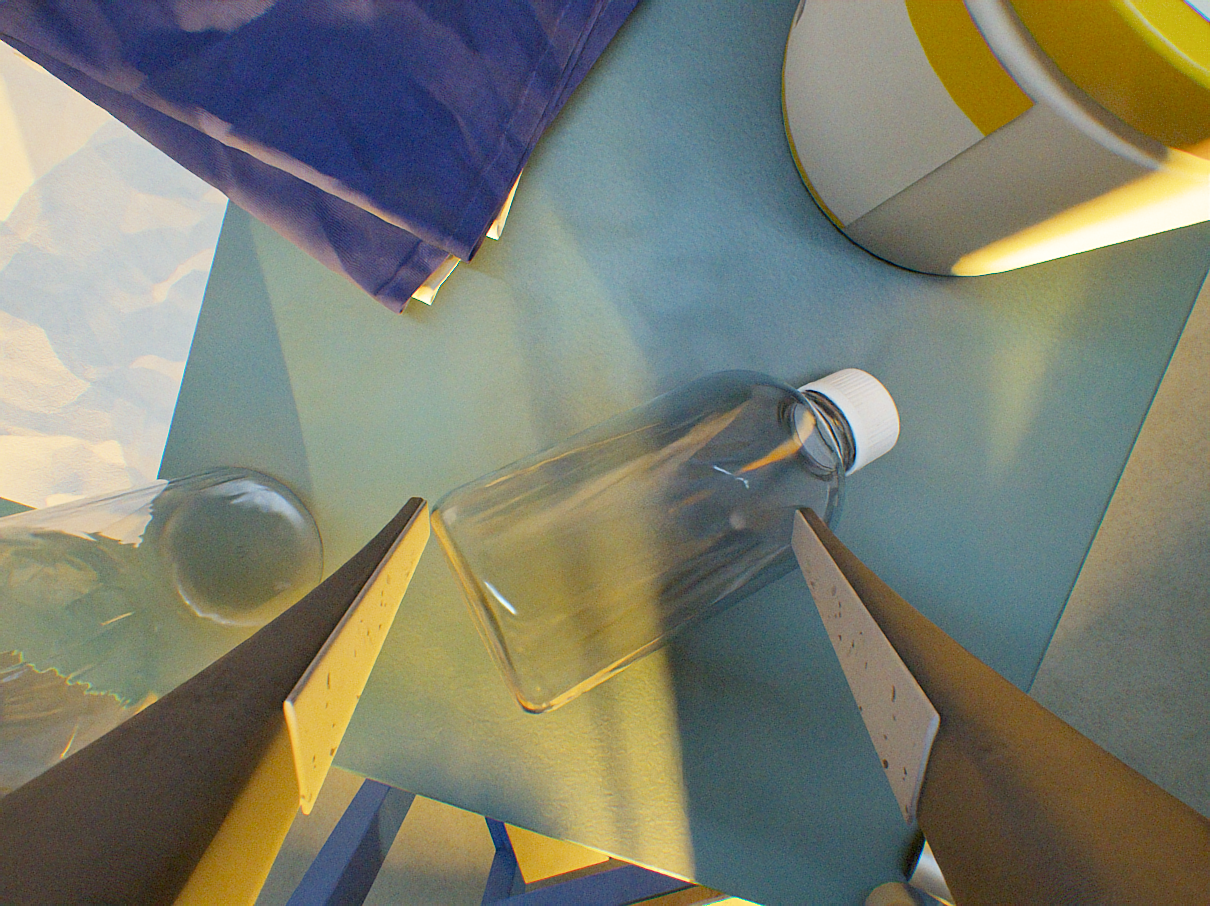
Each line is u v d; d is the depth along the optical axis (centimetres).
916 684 10.8
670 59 22.2
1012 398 23.2
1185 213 13.3
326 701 11.3
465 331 23.3
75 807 7.9
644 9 22.0
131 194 23.0
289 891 113.6
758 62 22.1
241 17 21.0
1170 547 104.2
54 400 23.8
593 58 21.4
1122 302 22.8
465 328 23.3
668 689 24.6
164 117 21.6
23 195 23.0
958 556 23.8
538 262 23.0
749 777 24.9
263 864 9.5
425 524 17.3
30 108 22.7
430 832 111.9
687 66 22.2
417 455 23.8
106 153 22.8
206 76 21.1
